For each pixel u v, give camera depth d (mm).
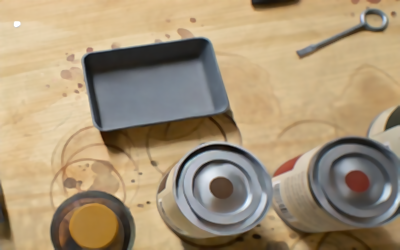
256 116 531
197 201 407
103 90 536
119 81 540
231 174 416
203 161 414
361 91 541
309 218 441
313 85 543
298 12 572
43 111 533
